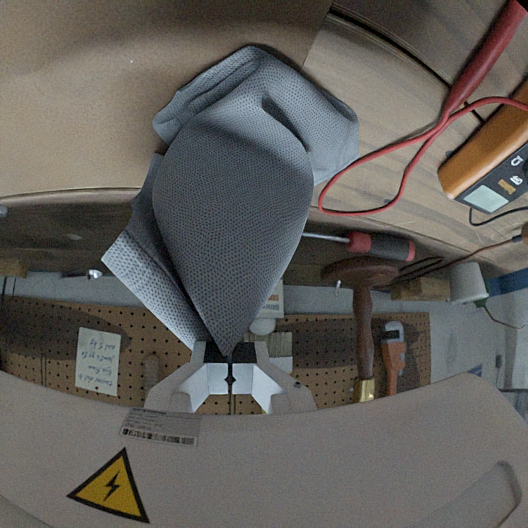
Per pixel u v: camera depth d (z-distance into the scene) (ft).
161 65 0.232
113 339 1.346
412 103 0.266
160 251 0.383
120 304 1.486
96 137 0.354
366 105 0.303
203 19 0.165
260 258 0.326
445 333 2.091
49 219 0.668
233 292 0.306
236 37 0.197
